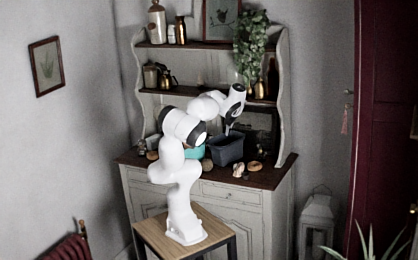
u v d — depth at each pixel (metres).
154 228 2.285
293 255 2.961
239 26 2.380
